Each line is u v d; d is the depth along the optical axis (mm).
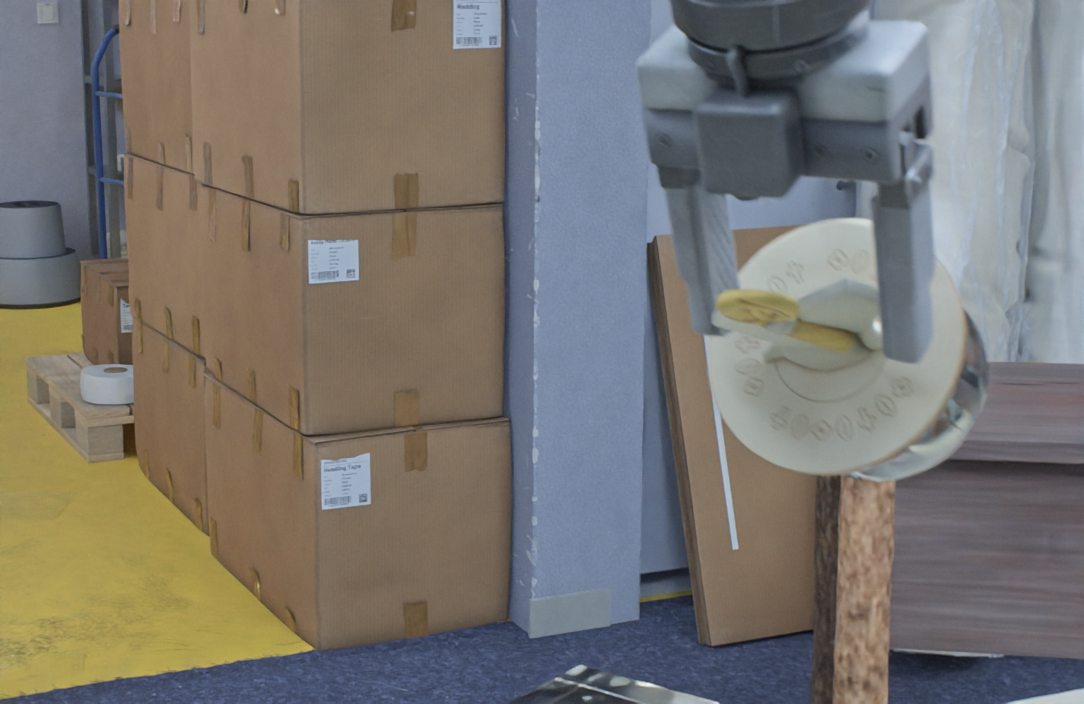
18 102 7565
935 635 2330
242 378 3796
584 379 3533
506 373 3606
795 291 603
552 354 3497
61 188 7696
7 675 3429
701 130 520
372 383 3483
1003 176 3372
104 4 7218
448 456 3542
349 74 3359
